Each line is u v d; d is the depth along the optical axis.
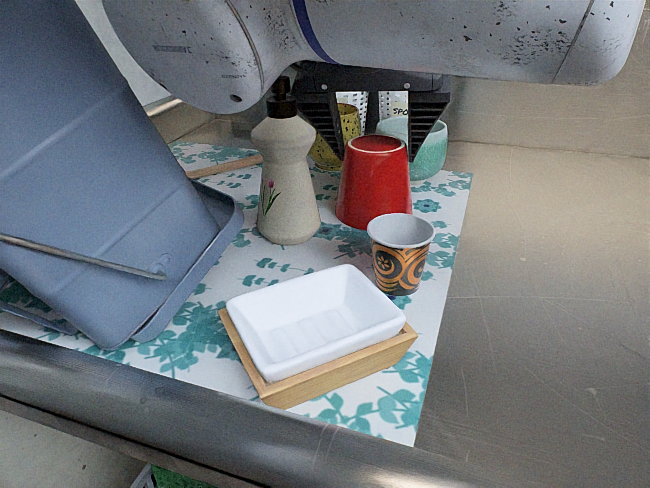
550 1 0.168
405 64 0.229
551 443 0.308
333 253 0.512
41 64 0.265
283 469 0.229
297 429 0.238
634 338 0.391
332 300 0.395
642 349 0.380
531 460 0.297
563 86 0.732
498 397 0.341
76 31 0.273
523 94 0.756
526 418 0.325
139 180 0.335
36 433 0.836
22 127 0.269
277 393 0.303
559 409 0.331
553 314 0.419
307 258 0.504
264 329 0.372
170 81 0.270
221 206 0.446
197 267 0.396
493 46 0.192
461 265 0.489
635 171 0.696
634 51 0.680
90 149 0.302
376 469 0.220
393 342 0.338
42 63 0.265
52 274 0.311
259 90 0.250
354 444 0.230
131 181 0.331
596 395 0.341
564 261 0.492
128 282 0.357
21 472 0.822
